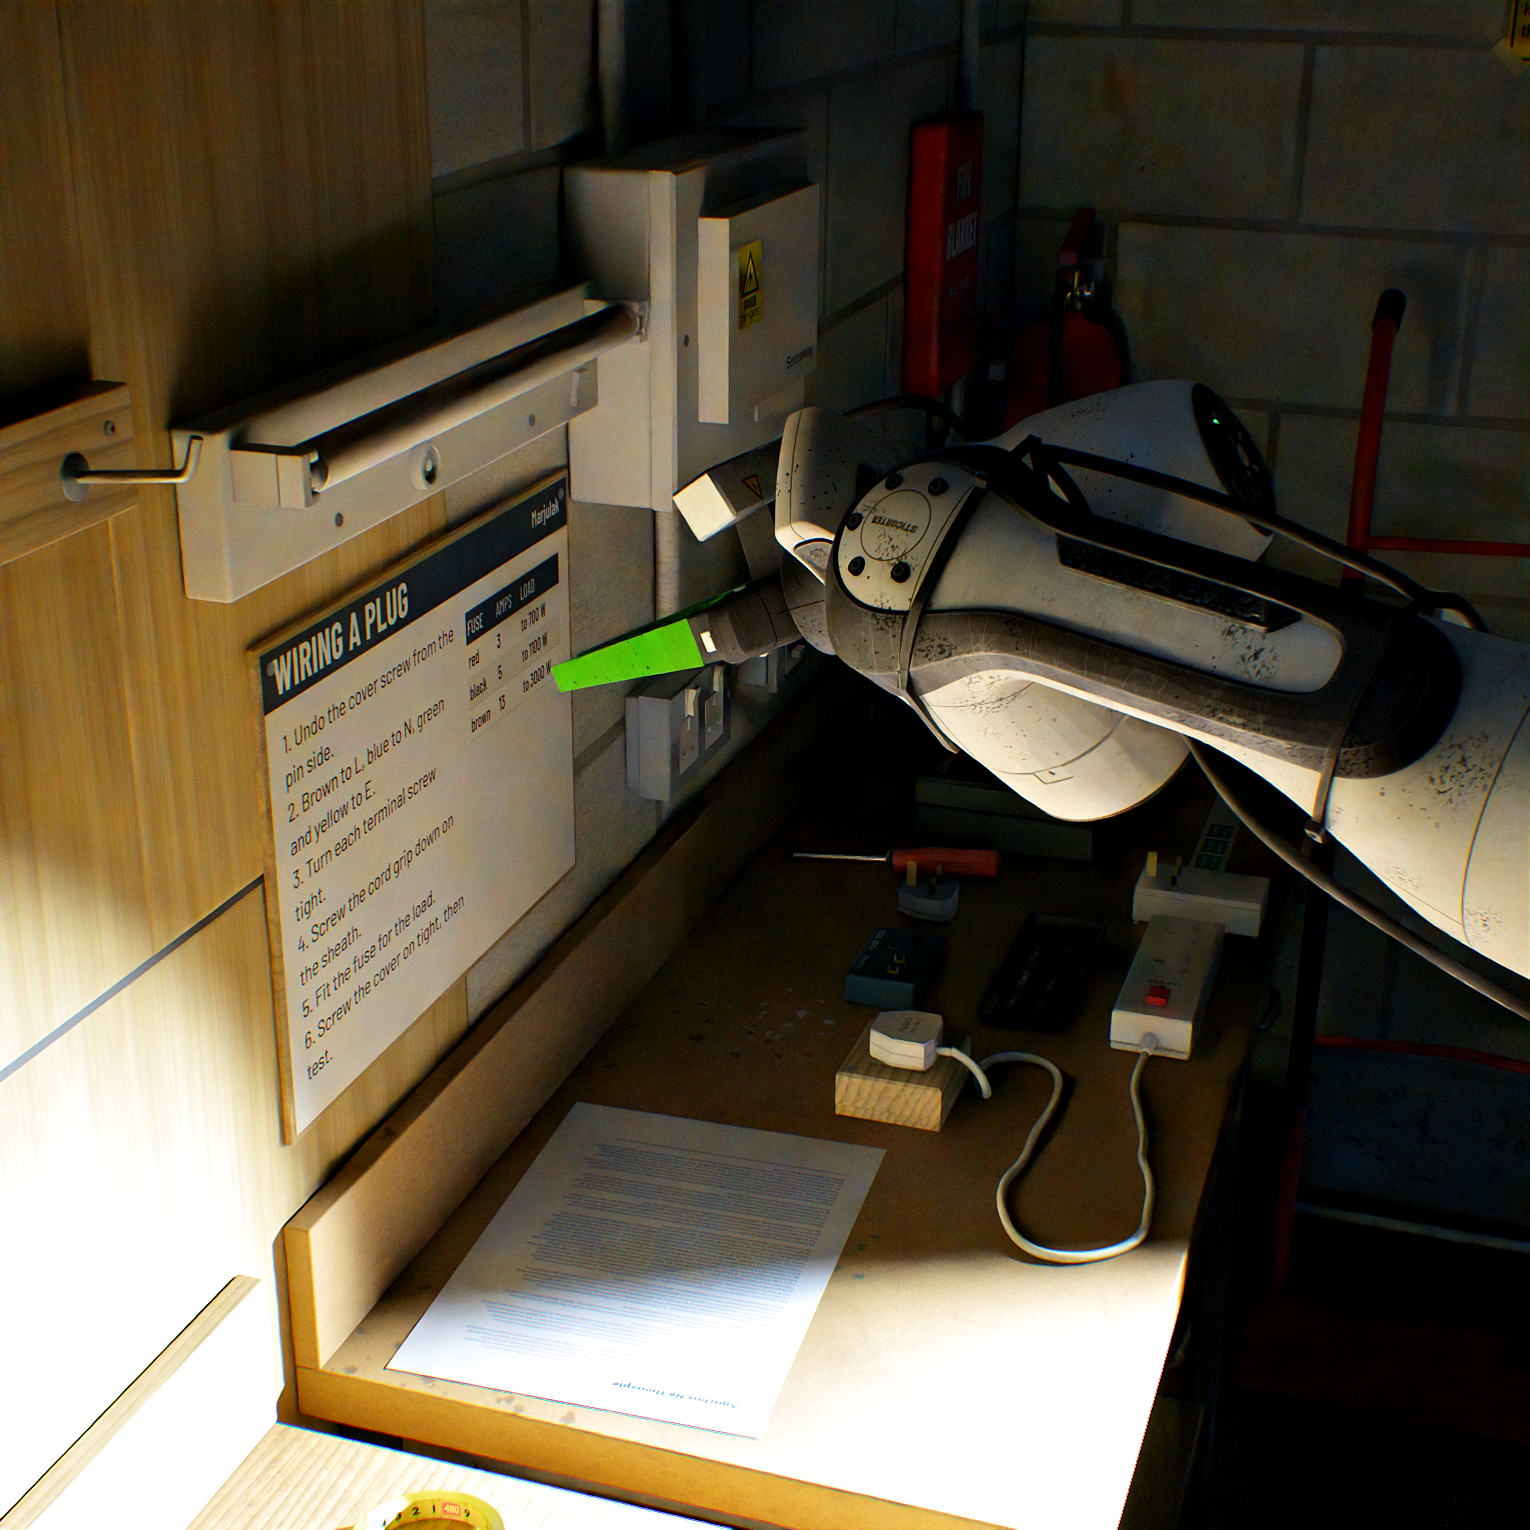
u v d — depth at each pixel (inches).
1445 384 110.68
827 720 90.23
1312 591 29.63
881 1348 55.66
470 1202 61.53
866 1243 59.90
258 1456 51.64
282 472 44.55
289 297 48.36
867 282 90.48
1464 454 111.56
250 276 46.78
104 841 44.30
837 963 75.19
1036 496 32.42
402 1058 58.51
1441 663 28.63
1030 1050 69.79
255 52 45.91
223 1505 50.09
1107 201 112.79
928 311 95.71
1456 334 109.71
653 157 62.74
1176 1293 58.41
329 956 53.40
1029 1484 51.03
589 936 68.10
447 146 54.48
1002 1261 59.20
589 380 61.69
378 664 53.90
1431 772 28.54
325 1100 54.13
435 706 57.15
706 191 62.30
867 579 32.98
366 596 52.89
